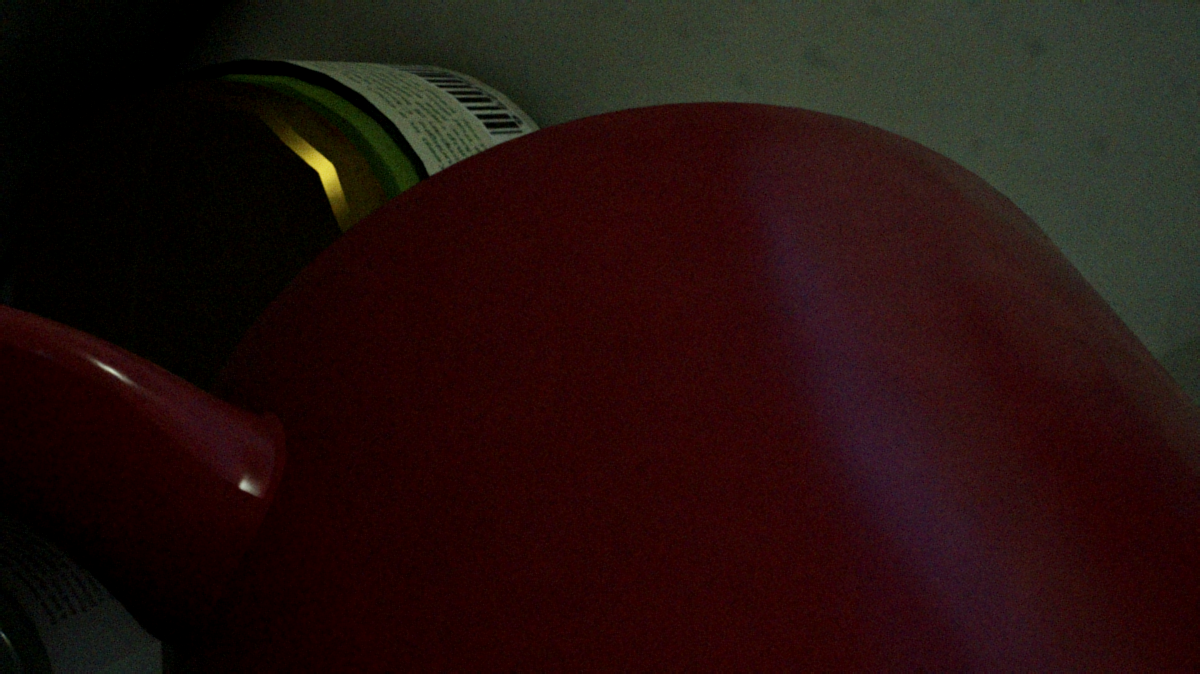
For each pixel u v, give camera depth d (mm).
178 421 127
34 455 129
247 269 331
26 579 411
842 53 410
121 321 340
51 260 343
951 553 95
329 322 135
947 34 403
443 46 436
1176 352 396
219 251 333
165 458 126
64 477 129
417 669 101
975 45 401
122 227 338
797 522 98
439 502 111
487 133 390
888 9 406
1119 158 395
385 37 440
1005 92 401
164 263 336
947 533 96
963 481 100
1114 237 397
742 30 416
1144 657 88
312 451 124
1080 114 397
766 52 415
